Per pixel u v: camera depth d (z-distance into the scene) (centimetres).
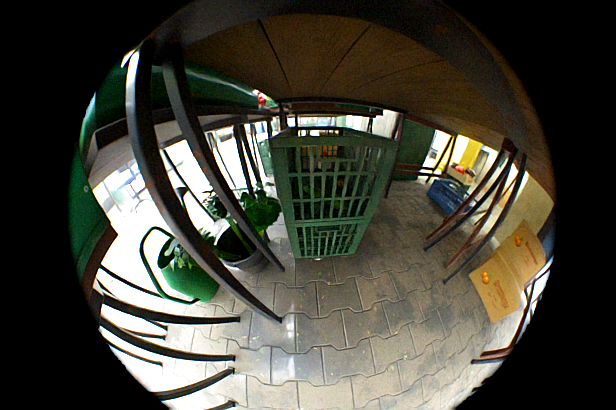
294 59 17.4
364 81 29.3
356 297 46.9
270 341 33.1
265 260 55.3
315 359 28.3
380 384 16.6
